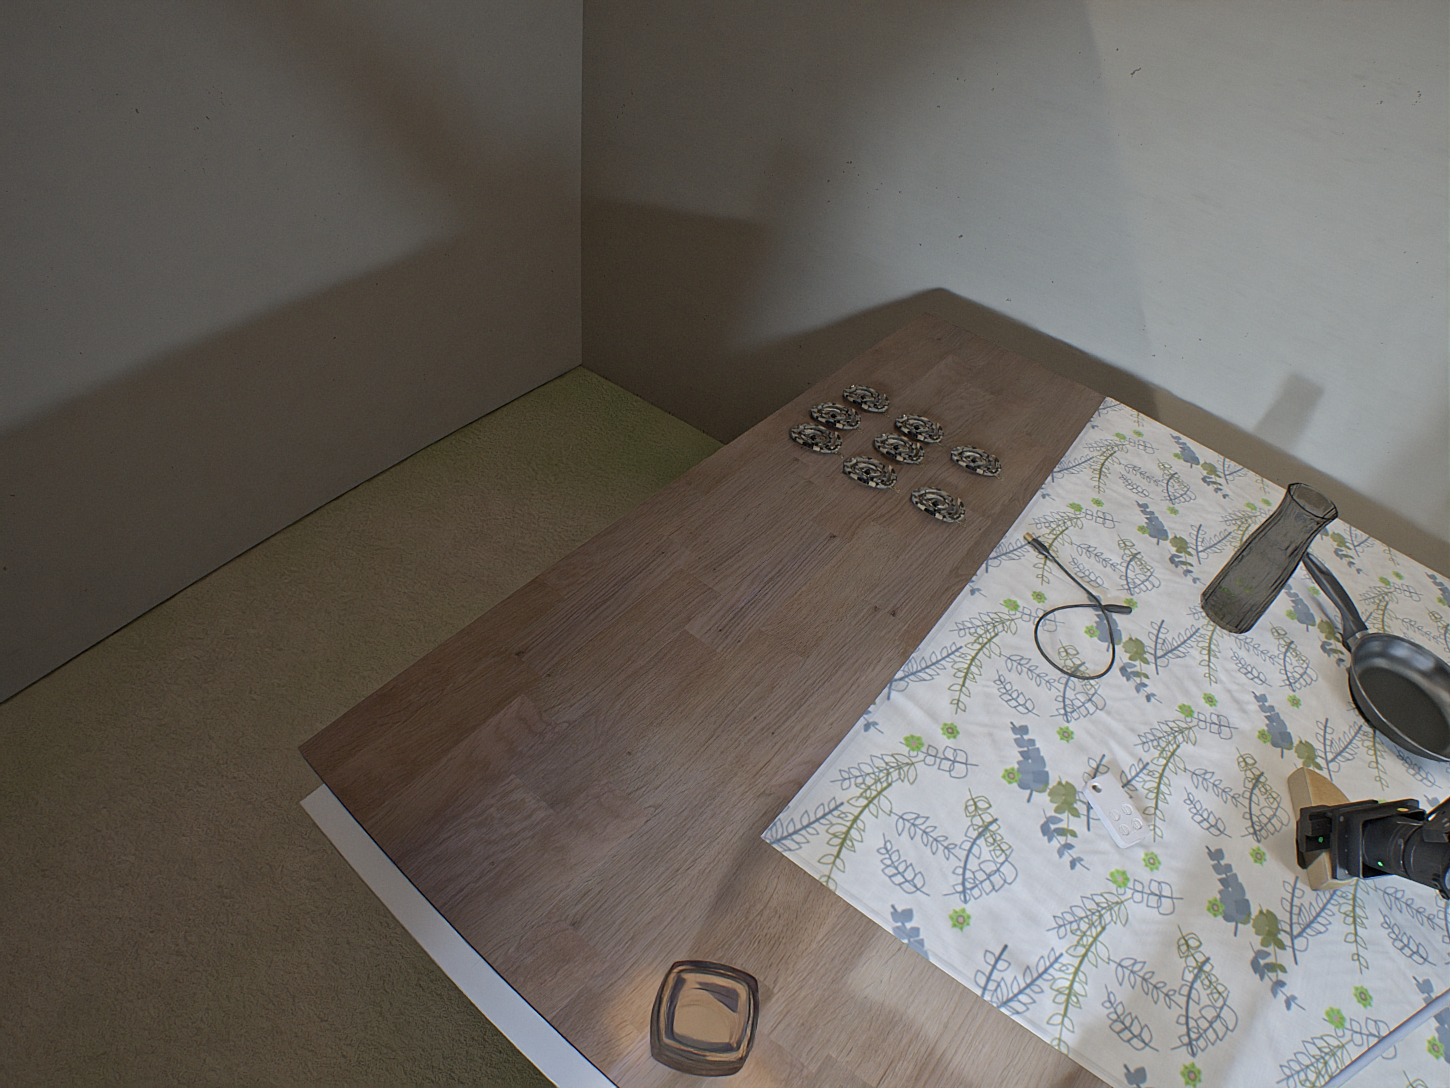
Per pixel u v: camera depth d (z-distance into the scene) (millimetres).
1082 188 1391
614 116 2030
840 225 1793
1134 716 794
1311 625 921
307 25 1367
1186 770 746
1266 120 1118
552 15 1822
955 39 1379
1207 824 700
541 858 635
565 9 1841
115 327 1381
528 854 636
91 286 1301
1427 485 1229
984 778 728
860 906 628
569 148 2139
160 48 1178
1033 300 1589
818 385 1204
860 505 1005
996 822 694
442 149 1809
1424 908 636
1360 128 1036
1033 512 1030
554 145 2089
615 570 884
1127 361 1522
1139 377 1522
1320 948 606
